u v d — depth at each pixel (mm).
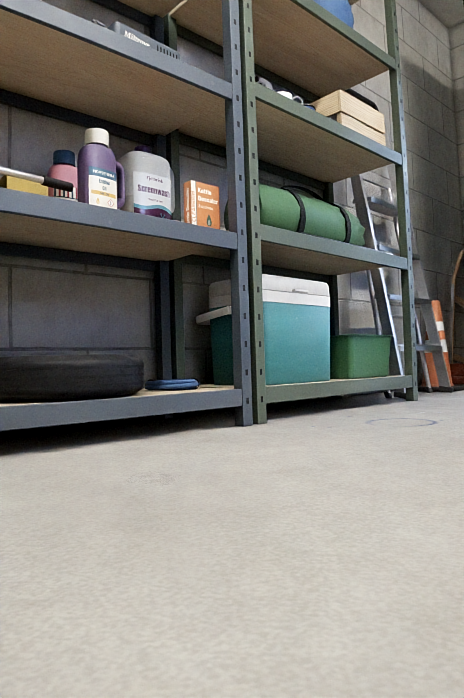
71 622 333
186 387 1418
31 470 855
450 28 3371
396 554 436
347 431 1218
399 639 300
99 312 1547
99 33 1128
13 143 1386
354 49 1946
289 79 2157
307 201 1746
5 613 346
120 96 1425
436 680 257
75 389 1069
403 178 2024
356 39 1846
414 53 3015
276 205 1618
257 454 952
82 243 1398
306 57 1996
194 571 416
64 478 787
